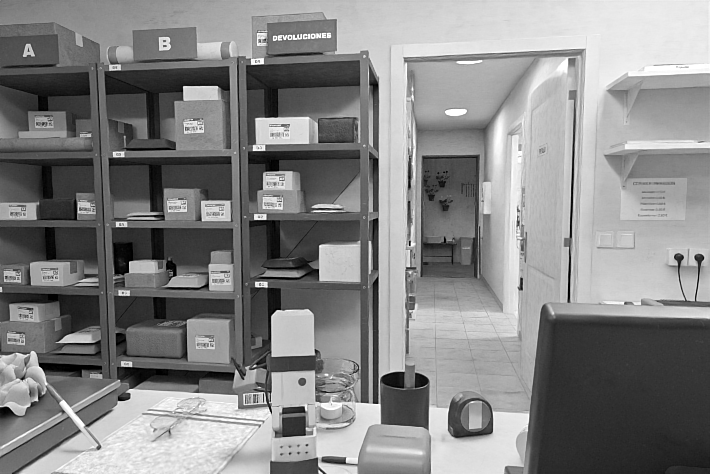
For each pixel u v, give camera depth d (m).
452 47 2.478
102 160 2.328
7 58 2.359
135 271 2.431
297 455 0.573
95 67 2.297
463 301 6.200
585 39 2.381
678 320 0.377
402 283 2.621
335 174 2.631
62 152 2.359
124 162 2.591
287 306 2.730
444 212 10.182
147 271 2.420
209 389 2.400
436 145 8.004
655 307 0.394
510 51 2.437
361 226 2.161
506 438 0.796
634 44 2.360
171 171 2.774
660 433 0.415
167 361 2.381
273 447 0.569
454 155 7.972
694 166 2.360
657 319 0.380
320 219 2.190
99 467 0.705
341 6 2.557
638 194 2.404
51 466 0.716
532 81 4.117
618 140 2.403
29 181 2.795
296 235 2.690
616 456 0.431
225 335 2.330
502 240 5.745
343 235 2.650
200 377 2.654
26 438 0.699
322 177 2.643
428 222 10.249
